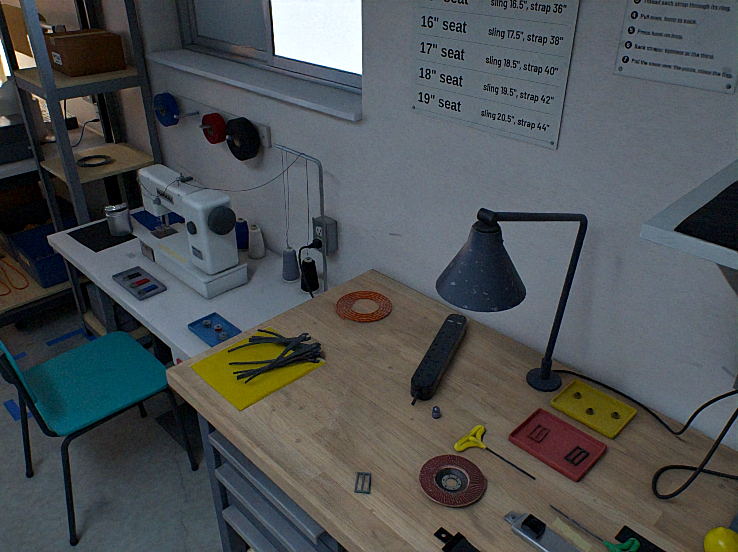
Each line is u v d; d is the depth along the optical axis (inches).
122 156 107.53
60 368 86.48
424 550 41.93
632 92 45.93
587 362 57.70
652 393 53.89
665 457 49.08
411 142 63.71
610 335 54.85
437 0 55.09
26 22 85.09
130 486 90.96
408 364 59.20
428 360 57.17
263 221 90.37
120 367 86.67
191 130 96.07
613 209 50.35
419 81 59.87
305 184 79.62
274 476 48.54
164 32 96.67
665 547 42.12
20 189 149.04
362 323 65.11
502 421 52.56
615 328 54.22
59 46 92.94
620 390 56.17
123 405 80.08
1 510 87.31
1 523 85.45
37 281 122.72
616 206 50.07
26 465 91.35
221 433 59.01
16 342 121.47
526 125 53.16
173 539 83.26
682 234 30.39
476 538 42.73
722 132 42.55
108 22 103.19
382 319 65.75
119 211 96.15
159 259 86.00
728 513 44.51
